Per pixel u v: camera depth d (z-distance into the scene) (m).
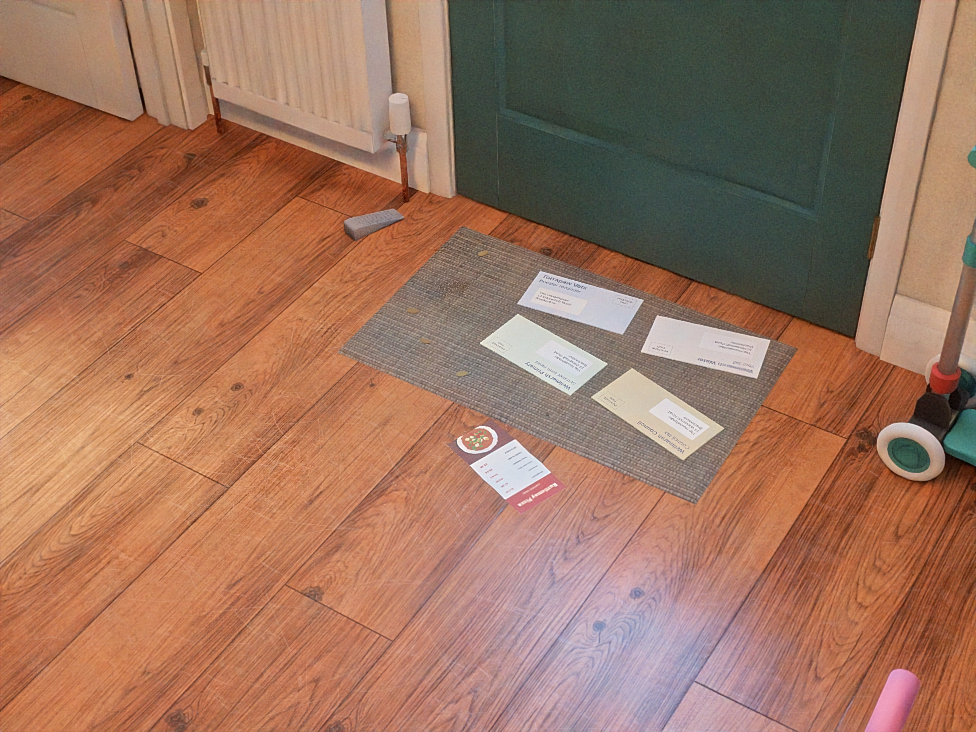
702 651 2.237
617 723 2.147
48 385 2.715
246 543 2.420
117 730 2.160
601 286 2.877
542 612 2.300
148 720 2.172
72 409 2.666
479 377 2.694
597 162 2.837
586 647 2.248
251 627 2.293
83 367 2.749
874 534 2.400
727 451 2.542
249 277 2.934
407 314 2.830
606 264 2.935
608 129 2.779
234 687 2.211
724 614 2.288
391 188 3.145
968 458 2.451
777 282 2.765
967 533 2.396
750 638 2.253
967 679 2.188
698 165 2.716
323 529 2.438
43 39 3.339
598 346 2.748
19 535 2.446
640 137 2.745
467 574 2.360
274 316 2.844
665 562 2.368
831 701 2.165
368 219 3.029
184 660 2.250
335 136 3.043
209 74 3.206
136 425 2.631
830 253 2.655
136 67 3.430
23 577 2.379
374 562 2.383
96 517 2.471
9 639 2.288
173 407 2.663
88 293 2.910
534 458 2.542
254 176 3.191
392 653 2.250
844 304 2.707
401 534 2.426
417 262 2.956
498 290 2.877
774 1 2.414
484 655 2.242
